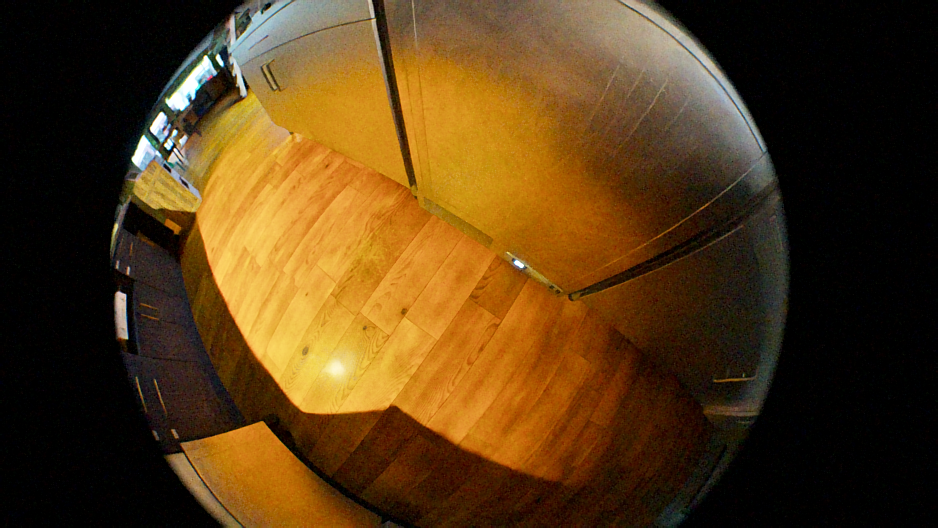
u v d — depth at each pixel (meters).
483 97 0.270
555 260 0.551
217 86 1.638
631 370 0.701
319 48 0.254
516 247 0.629
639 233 0.285
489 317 0.769
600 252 0.402
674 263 0.255
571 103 0.196
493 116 0.295
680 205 0.180
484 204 0.546
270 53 0.266
